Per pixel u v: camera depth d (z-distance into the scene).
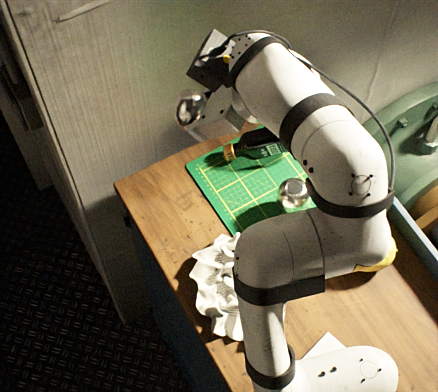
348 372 0.821
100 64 1.071
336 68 1.463
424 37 1.558
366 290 1.181
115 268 1.687
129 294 1.862
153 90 1.194
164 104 1.244
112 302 2.059
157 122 1.278
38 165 2.088
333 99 0.777
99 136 1.219
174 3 1.048
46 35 0.965
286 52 0.811
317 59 1.394
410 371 1.116
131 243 1.623
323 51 1.381
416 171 1.792
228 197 1.259
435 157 1.796
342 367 0.825
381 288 1.183
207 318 1.155
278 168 1.289
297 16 1.240
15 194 2.227
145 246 1.347
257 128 1.330
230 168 1.288
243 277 0.742
